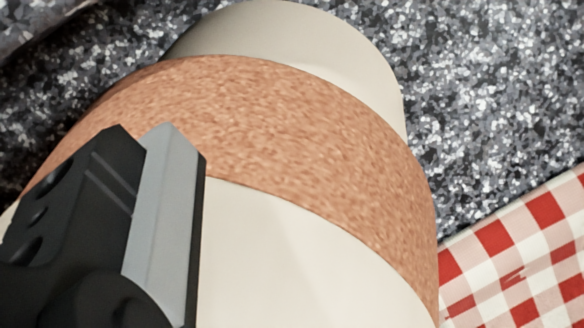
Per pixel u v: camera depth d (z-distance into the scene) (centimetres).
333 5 32.5
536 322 39.0
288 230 10.3
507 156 36.1
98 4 31.0
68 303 5.3
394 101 16.7
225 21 16.3
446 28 33.6
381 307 10.5
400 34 33.4
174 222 7.6
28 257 7.2
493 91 34.9
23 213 8.1
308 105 12.8
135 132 11.8
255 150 11.4
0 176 32.8
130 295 5.9
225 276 9.4
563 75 35.2
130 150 8.8
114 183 7.9
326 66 15.0
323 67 14.9
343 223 11.1
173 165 8.5
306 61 14.9
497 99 35.1
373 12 32.8
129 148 8.8
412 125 34.9
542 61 34.8
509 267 36.2
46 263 6.0
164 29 31.8
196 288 7.2
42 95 31.9
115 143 8.5
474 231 36.1
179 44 16.3
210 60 13.5
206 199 10.3
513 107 35.3
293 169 11.4
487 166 36.2
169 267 7.0
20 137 32.4
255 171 11.1
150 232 7.2
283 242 10.1
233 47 15.0
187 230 7.8
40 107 32.1
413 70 34.0
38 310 5.6
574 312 39.3
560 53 34.8
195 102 12.3
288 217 10.5
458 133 35.4
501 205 37.0
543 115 35.7
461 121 35.2
